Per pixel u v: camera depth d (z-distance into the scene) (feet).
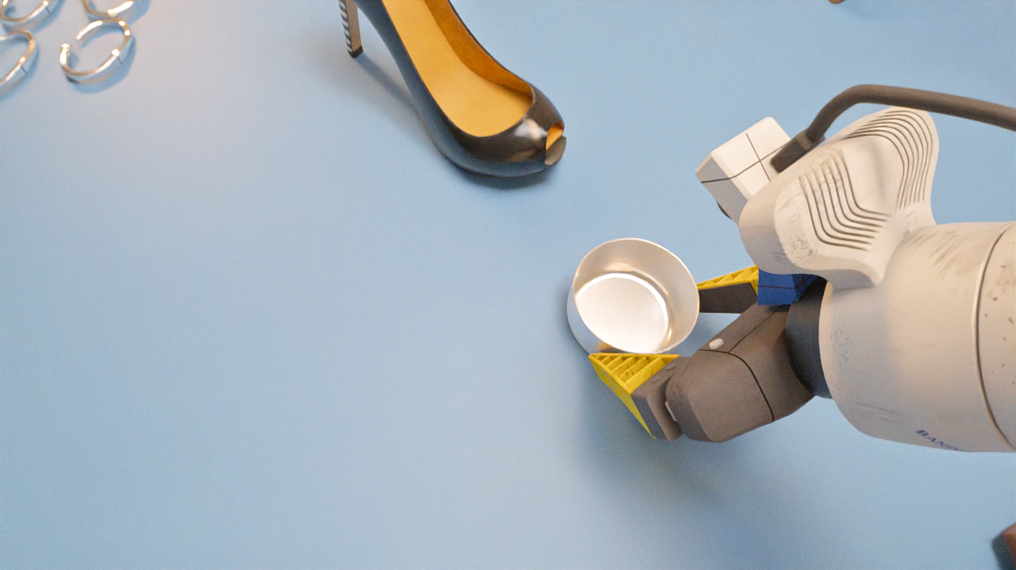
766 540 1.041
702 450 1.109
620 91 1.509
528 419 1.112
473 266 1.250
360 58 1.495
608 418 1.124
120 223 1.233
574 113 1.464
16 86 1.389
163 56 1.459
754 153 0.694
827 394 0.705
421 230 1.280
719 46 1.619
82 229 1.220
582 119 1.457
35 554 0.928
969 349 0.476
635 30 1.620
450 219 1.298
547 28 1.595
